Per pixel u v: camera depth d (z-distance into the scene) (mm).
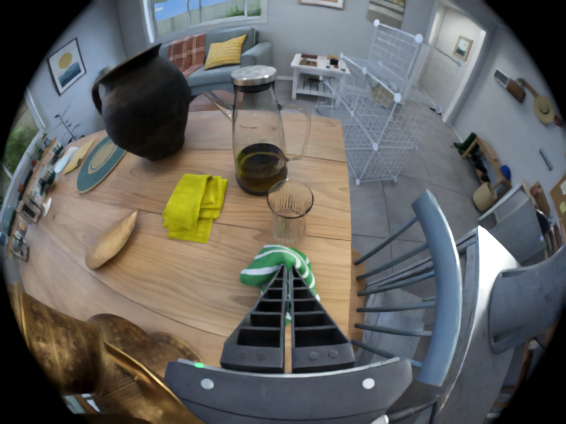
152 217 313
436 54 1860
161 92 234
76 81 709
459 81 1562
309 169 380
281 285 145
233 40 1361
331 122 468
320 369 70
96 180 352
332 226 322
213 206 318
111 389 52
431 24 841
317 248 302
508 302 154
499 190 1217
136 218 310
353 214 1203
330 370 71
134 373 79
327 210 336
